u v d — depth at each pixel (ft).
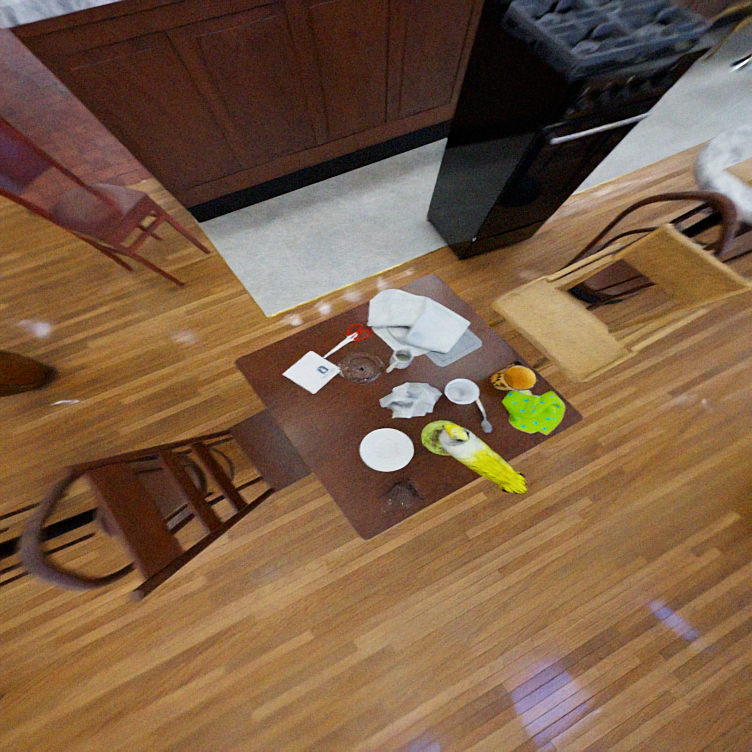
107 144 6.052
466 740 3.288
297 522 3.948
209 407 4.416
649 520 3.961
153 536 1.564
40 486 4.077
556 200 4.157
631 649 3.538
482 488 4.080
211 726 3.320
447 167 4.127
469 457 1.375
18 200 3.379
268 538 3.889
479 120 3.219
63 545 3.550
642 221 5.477
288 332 4.785
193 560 3.811
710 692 3.419
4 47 7.009
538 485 4.092
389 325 2.086
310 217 5.492
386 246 5.298
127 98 3.392
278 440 2.836
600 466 4.168
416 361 2.100
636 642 3.558
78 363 4.619
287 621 3.616
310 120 4.560
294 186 5.591
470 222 4.338
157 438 4.275
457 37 4.343
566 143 3.002
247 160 4.701
